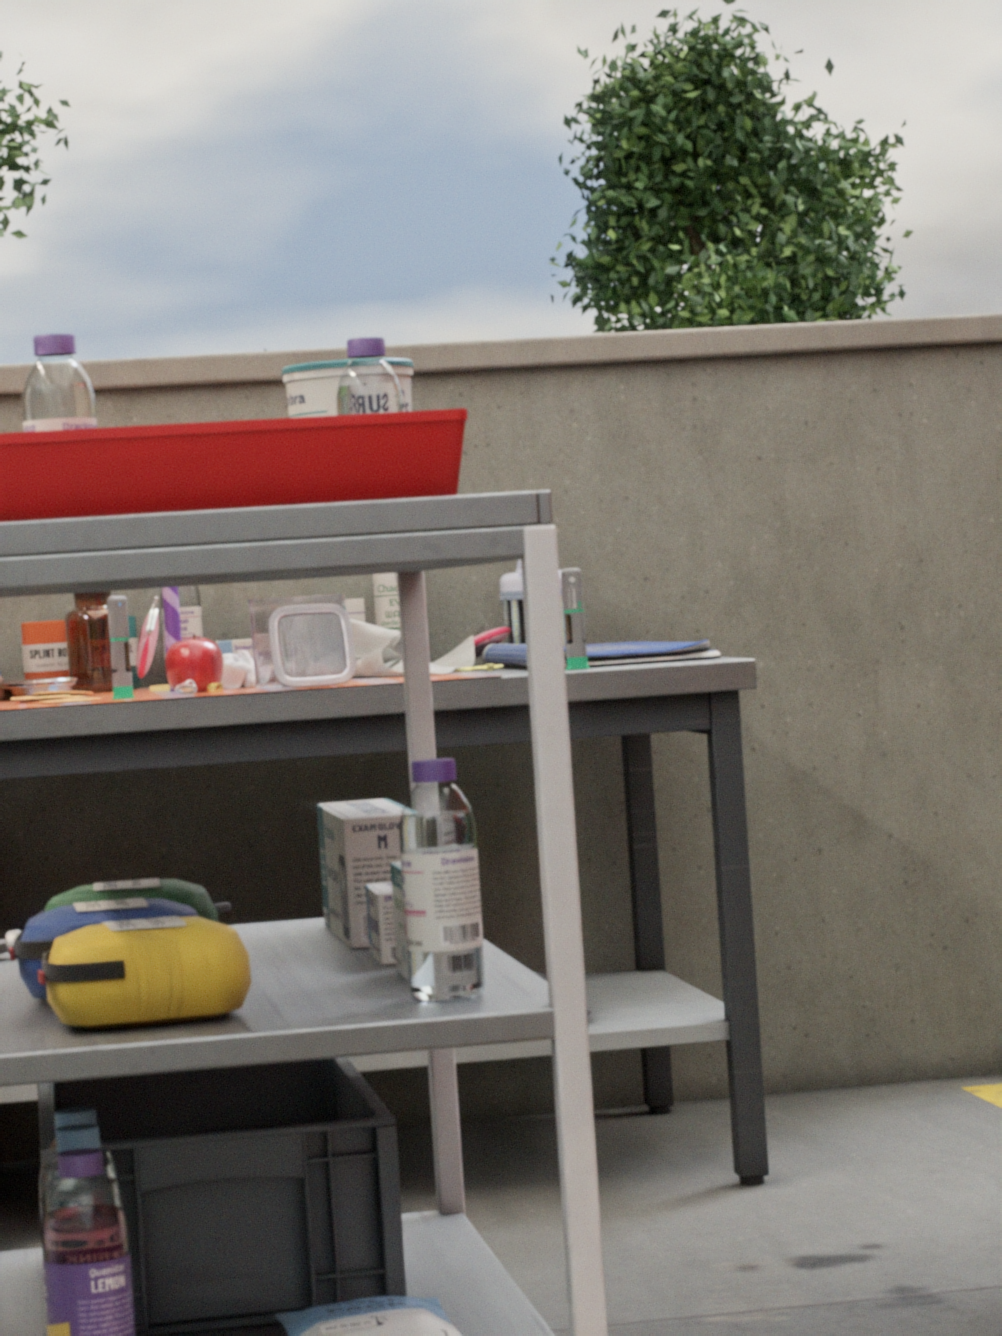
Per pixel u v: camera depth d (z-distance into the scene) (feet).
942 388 16.236
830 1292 11.653
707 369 16.047
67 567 7.518
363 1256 8.838
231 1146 8.746
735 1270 12.120
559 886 7.704
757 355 16.085
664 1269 12.216
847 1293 11.620
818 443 16.141
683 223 151.219
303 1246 8.812
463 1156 14.927
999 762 16.312
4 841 15.545
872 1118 15.253
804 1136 14.884
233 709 13.313
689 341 15.963
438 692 13.445
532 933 15.953
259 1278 8.795
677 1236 12.811
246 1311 8.791
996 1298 11.397
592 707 13.627
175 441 7.613
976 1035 16.316
